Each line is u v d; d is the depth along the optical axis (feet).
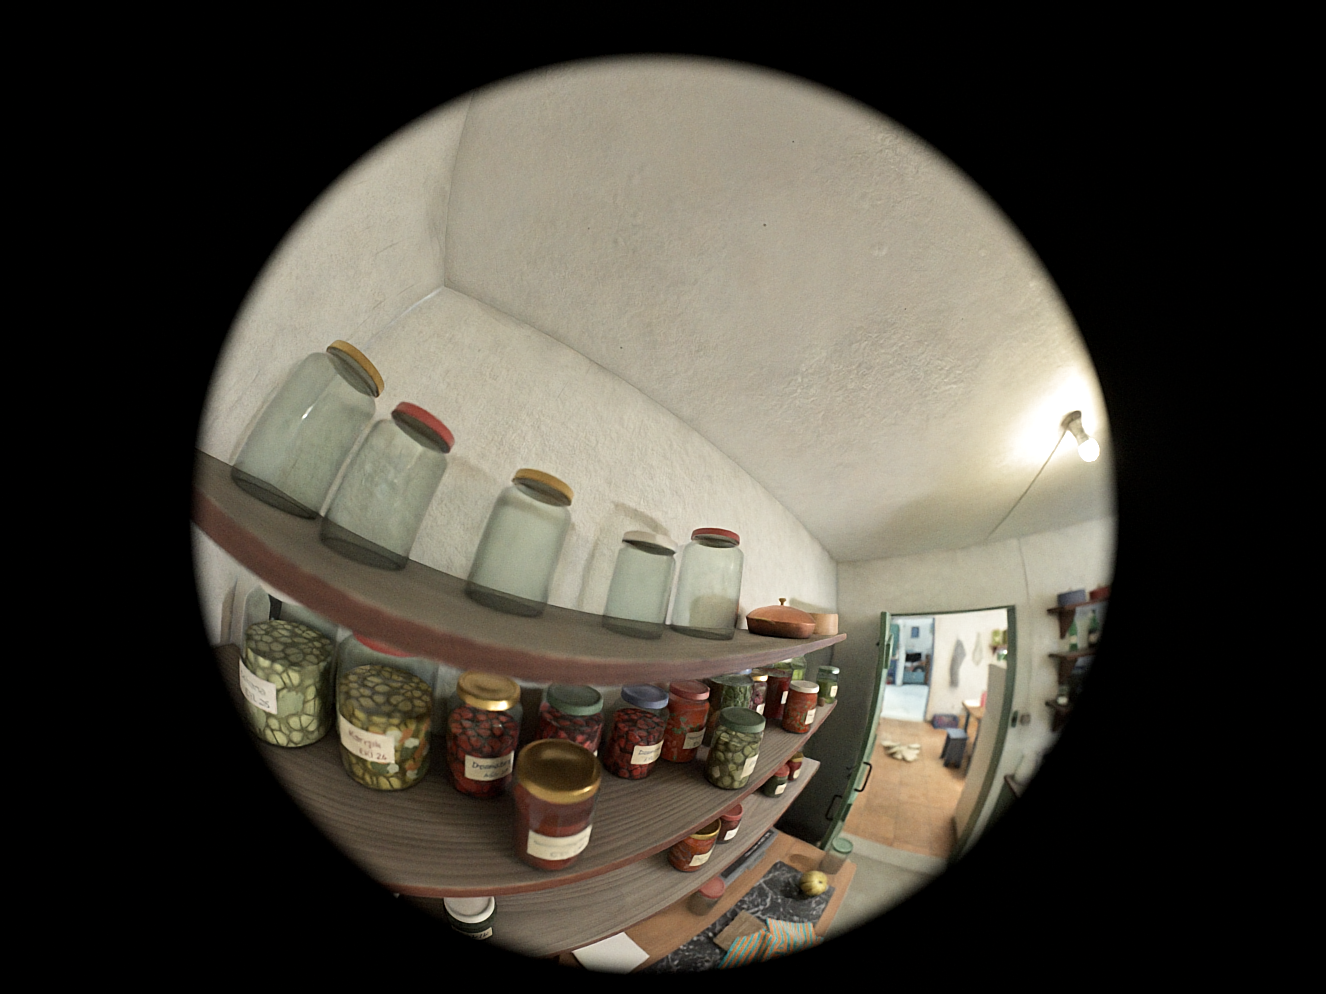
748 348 1.282
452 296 0.929
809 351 1.144
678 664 0.604
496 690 0.652
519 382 1.243
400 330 0.720
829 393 1.376
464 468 0.996
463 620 0.394
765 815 0.909
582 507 1.390
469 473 1.010
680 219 0.617
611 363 1.634
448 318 0.930
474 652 0.326
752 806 1.049
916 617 8.144
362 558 0.378
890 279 0.503
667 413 2.026
